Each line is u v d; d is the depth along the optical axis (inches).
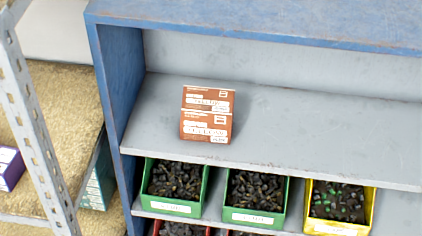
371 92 48.52
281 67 48.01
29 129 31.91
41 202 38.15
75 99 48.69
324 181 52.70
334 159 43.85
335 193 51.74
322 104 48.16
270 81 49.49
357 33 33.20
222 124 42.97
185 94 43.35
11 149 41.57
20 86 29.49
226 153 44.16
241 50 47.28
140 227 57.67
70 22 49.05
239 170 53.13
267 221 49.67
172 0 35.38
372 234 50.25
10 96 48.86
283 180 52.74
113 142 44.00
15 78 28.78
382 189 53.79
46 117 47.12
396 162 43.71
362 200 51.06
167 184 51.47
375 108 47.89
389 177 42.66
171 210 50.92
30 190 41.80
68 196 39.43
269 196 50.70
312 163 43.54
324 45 33.19
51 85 49.91
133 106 47.75
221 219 51.19
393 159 43.92
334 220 49.66
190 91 43.56
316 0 35.56
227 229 56.40
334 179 43.13
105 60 37.92
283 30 33.32
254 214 49.15
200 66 49.48
